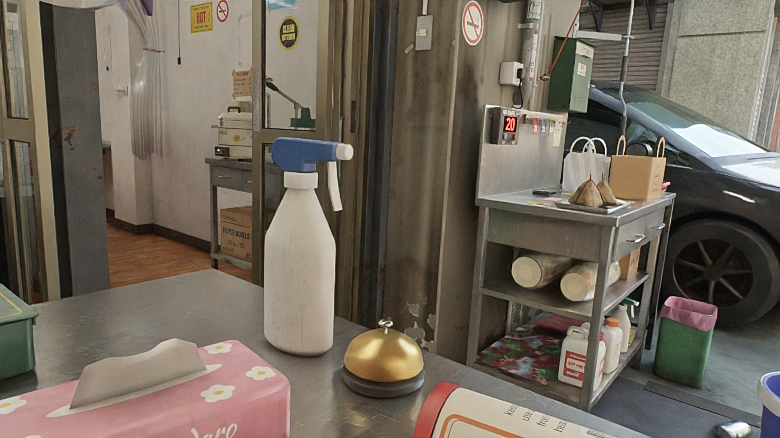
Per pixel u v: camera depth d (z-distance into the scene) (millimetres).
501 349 2059
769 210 2597
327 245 522
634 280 2066
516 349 2066
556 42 2335
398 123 1911
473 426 317
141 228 4402
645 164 1974
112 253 3740
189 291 729
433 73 1786
